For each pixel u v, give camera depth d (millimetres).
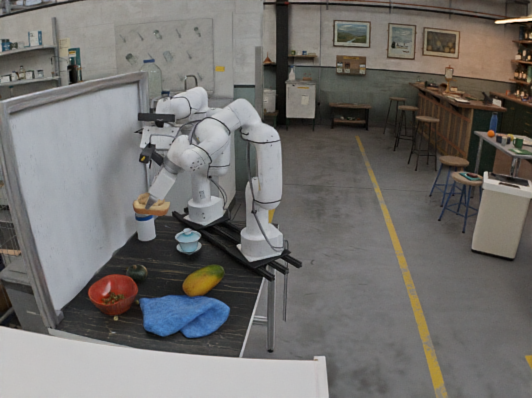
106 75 3567
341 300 2382
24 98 870
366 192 4131
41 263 1034
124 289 1206
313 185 4336
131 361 521
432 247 2977
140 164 1674
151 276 1327
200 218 1661
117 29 3365
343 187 4275
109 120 1373
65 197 1136
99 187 1347
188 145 1160
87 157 1249
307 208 3739
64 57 3568
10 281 1467
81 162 1218
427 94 6284
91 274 1306
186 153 1143
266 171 1197
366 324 2154
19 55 3623
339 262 2811
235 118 1196
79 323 1070
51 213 1069
